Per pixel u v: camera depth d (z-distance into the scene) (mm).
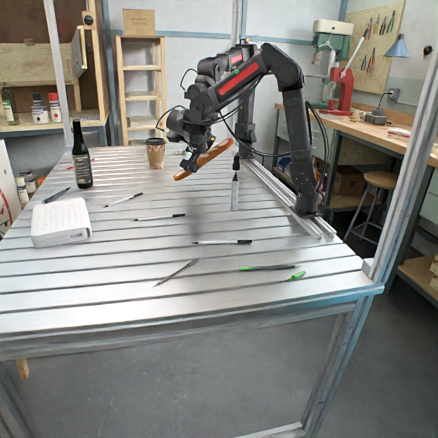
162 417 1187
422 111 482
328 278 651
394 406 1236
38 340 500
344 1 2792
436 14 1996
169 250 728
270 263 695
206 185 1104
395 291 1928
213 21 2654
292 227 848
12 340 488
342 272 677
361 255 2302
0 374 567
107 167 1258
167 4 2499
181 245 750
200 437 1122
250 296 596
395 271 1815
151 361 1429
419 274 1712
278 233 816
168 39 2635
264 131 3285
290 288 619
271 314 611
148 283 619
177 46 2682
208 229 823
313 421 899
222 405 1245
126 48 2583
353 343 736
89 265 663
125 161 1335
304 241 784
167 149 1524
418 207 1609
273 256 720
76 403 1213
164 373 1374
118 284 612
